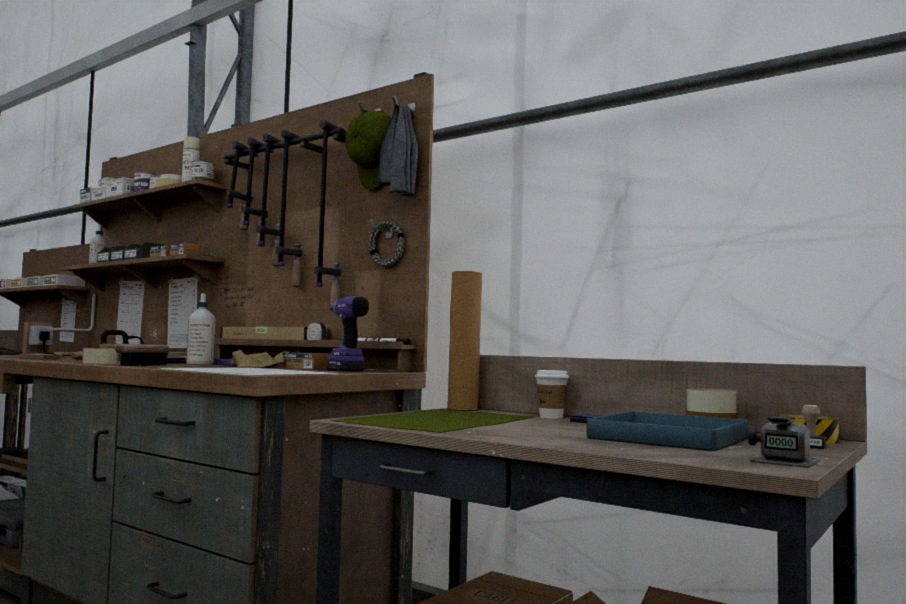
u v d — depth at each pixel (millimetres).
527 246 2458
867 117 1862
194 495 1849
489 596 1694
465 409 1996
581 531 2264
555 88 2435
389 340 2259
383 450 1545
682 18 2183
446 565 2569
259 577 1706
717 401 1558
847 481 1461
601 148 2314
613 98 2163
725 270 2052
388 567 2115
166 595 1827
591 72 2356
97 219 3383
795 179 1958
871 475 1803
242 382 1722
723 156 2080
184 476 1881
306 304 2542
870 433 1810
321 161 2546
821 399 1542
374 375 2018
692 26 2163
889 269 1809
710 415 1558
